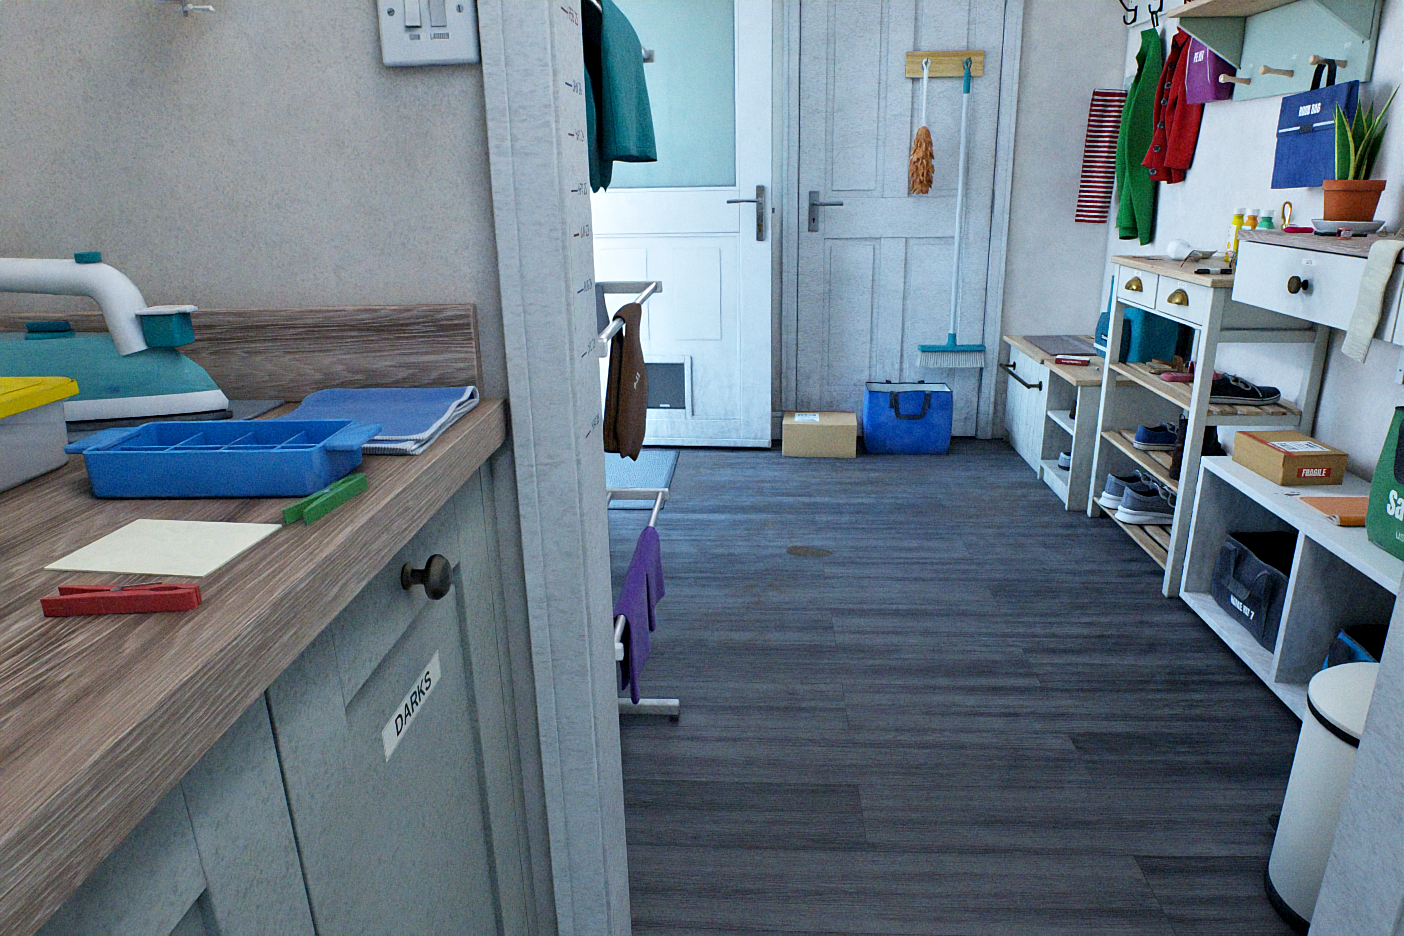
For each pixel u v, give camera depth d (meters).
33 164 0.817
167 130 0.800
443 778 0.764
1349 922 1.057
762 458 3.684
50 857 0.298
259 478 0.585
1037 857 1.500
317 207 0.813
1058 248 3.636
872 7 3.414
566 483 0.869
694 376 3.739
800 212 3.665
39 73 0.791
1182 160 2.876
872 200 3.631
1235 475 2.085
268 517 0.557
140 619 0.426
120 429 0.639
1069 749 1.783
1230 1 2.274
